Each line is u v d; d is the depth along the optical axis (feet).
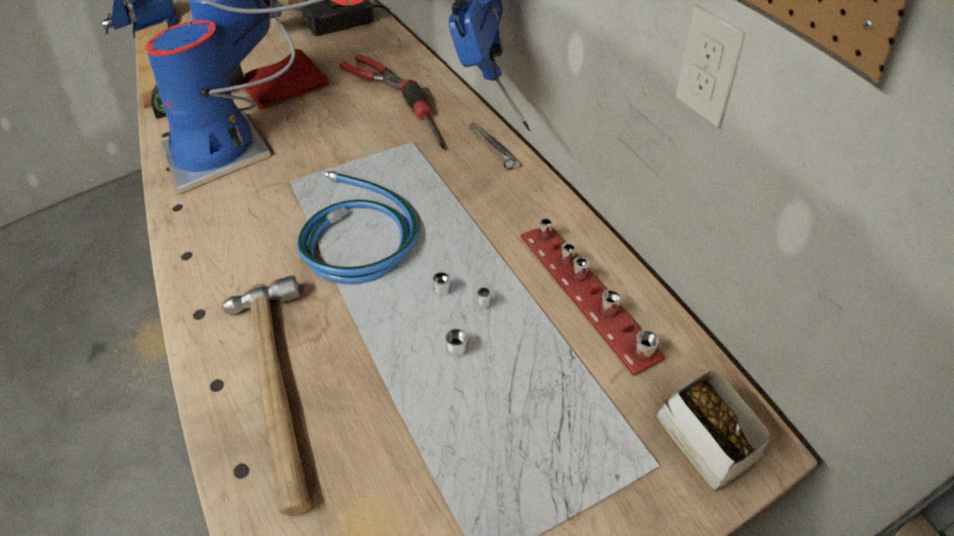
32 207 7.355
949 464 1.476
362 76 3.790
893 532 1.475
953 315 1.377
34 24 5.866
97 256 6.768
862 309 1.709
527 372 2.252
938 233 1.363
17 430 5.013
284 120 3.475
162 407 5.338
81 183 7.599
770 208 1.971
